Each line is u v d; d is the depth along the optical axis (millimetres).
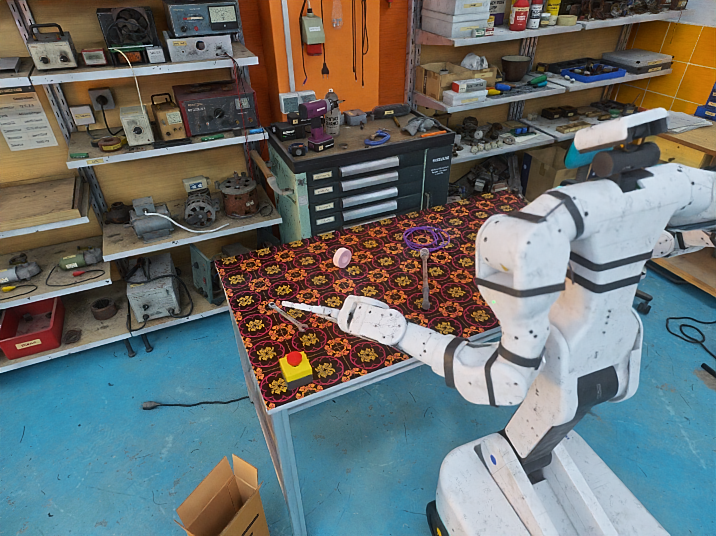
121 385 2216
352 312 1205
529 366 875
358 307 1139
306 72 2234
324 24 2154
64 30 1946
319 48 2113
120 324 2295
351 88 2366
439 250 1730
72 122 2111
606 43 3121
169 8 1778
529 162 3127
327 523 1688
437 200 2334
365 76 2363
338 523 1687
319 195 2044
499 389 908
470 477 1423
